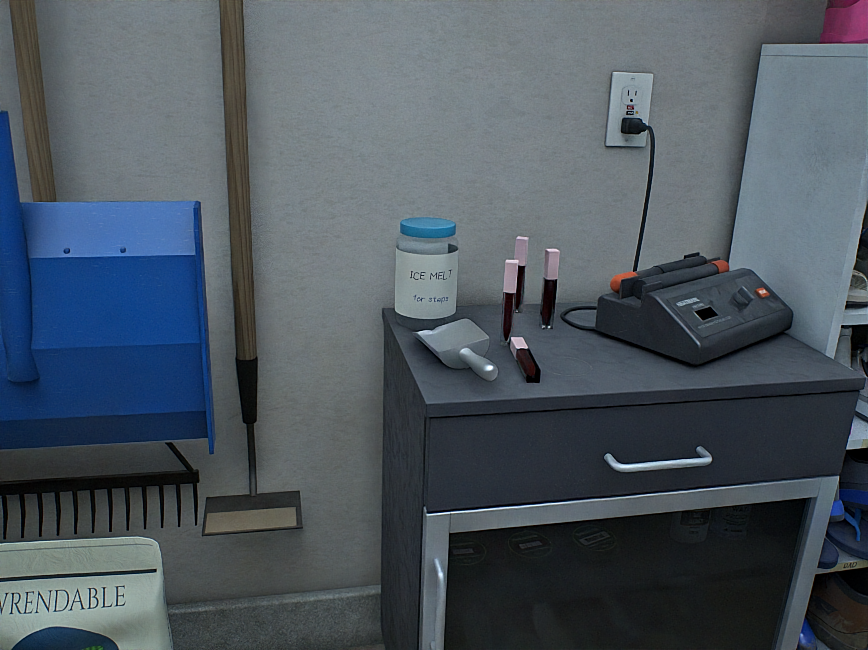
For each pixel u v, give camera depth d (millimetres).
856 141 1015
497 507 956
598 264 1297
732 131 1267
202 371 983
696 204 1298
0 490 1173
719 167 1284
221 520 1171
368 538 1383
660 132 1242
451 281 1103
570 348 1068
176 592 1340
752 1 1201
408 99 1145
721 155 1277
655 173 1264
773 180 1192
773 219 1196
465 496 938
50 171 1035
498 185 1217
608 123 1214
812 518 1070
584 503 978
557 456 946
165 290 944
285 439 1286
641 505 998
